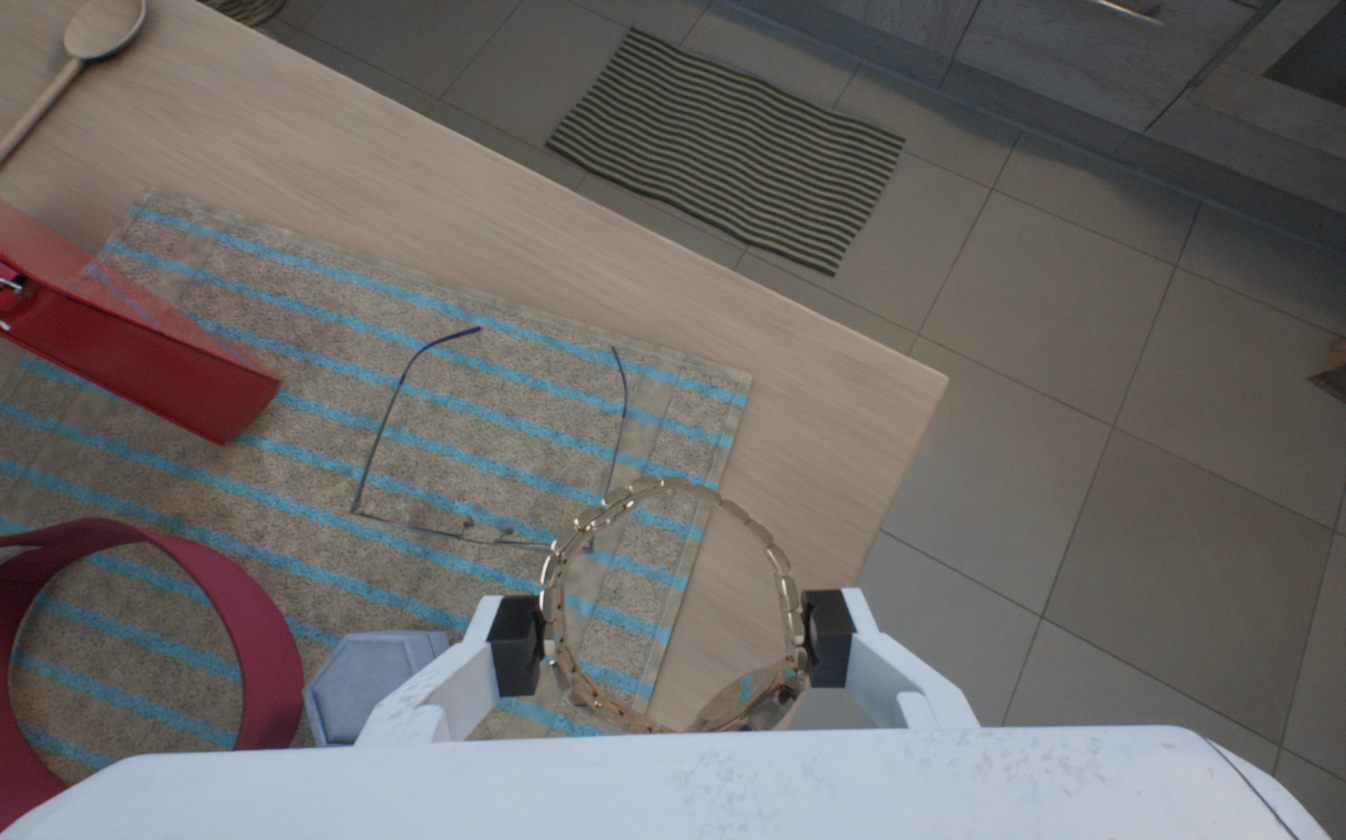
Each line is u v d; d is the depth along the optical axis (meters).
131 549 0.342
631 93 1.569
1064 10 1.221
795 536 0.348
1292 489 1.266
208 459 0.357
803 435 0.366
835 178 1.492
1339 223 1.369
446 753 0.101
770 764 0.099
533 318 0.385
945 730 0.106
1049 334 1.372
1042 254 1.434
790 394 0.374
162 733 0.314
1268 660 1.167
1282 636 1.180
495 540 0.343
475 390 0.370
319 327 0.383
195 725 0.315
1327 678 1.158
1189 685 1.154
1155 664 1.164
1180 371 1.345
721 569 0.342
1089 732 0.106
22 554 0.313
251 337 0.380
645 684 0.320
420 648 0.292
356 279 0.393
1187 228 1.454
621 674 0.322
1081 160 1.513
